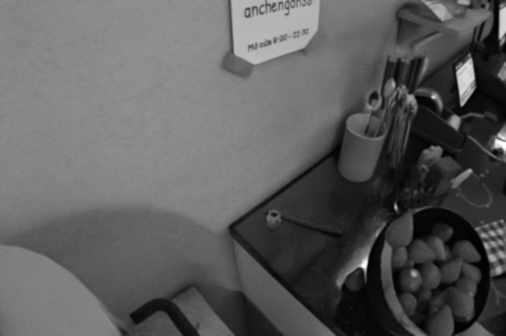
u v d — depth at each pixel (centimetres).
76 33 19.1
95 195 28.4
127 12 20.9
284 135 46.2
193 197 39.4
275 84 38.2
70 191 26.0
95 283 34.8
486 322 32.1
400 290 29.4
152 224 36.7
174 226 39.9
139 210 33.8
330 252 44.2
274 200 52.5
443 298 27.7
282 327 58.7
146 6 21.6
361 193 52.3
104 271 34.9
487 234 42.1
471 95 78.0
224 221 47.9
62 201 25.9
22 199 22.6
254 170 45.8
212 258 52.0
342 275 41.1
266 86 37.2
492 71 74.4
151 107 27.7
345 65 47.4
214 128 35.2
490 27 154.0
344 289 39.5
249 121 38.8
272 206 51.5
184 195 38.0
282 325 57.8
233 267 60.2
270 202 52.2
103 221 30.8
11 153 20.0
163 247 40.7
